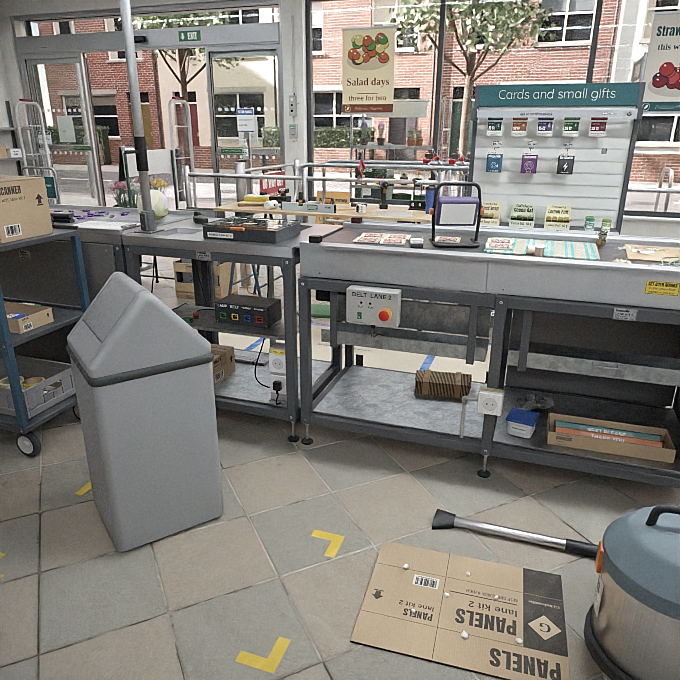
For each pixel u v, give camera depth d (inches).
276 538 77.22
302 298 91.18
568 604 66.73
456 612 65.14
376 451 98.05
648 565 50.24
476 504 84.38
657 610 49.27
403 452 97.78
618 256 83.77
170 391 70.95
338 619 64.56
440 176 161.83
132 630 63.04
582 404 101.94
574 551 74.13
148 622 64.07
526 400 102.13
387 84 250.68
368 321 86.34
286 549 75.21
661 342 98.63
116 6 277.97
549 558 73.85
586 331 102.12
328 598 67.42
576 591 68.61
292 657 59.91
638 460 84.82
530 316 81.93
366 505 84.04
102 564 72.49
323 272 90.05
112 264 100.84
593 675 58.11
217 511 80.10
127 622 64.04
